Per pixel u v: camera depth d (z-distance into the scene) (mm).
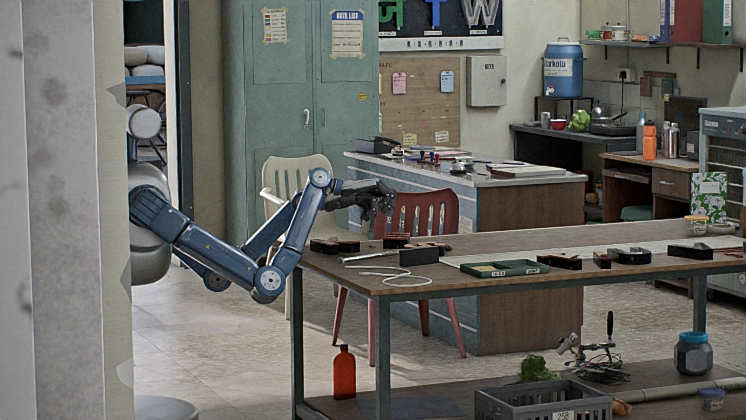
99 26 892
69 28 838
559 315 8006
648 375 6544
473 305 7856
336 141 10283
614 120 11016
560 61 11068
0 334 795
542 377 6342
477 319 7835
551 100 11405
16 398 802
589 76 11334
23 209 793
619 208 10140
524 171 7933
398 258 5868
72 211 850
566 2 11357
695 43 9720
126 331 919
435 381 7362
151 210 5388
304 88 10157
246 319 8801
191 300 9360
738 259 5785
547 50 11136
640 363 6756
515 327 7920
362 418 5919
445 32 10997
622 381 6425
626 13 10809
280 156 10147
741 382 6291
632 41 10540
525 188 7848
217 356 7907
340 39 10205
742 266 5854
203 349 8065
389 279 5435
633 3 10738
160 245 5563
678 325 8550
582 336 8297
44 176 842
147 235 5547
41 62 835
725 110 8894
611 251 5769
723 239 6218
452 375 7475
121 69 900
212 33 10408
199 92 10422
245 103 10034
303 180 9241
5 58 780
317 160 9280
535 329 7964
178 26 10213
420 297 5377
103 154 902
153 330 8532
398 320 8740
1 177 786
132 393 925
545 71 11167
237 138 10221
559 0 11334
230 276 5449
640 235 6372
